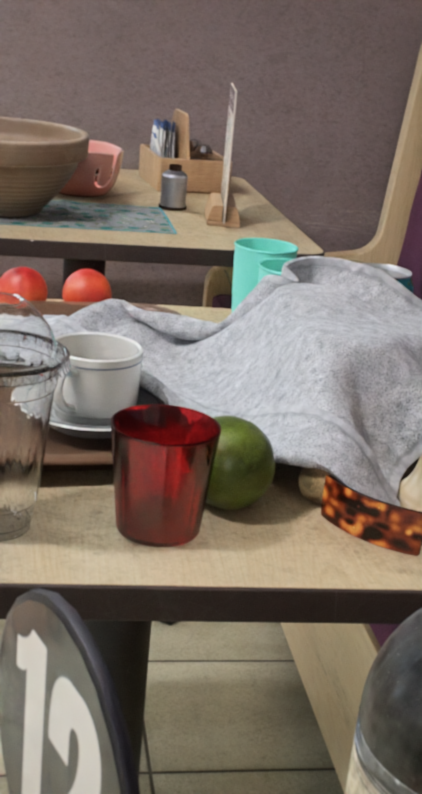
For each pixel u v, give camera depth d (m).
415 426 0.977
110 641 1.136
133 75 2.587
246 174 2.702
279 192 2.728
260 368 1.047
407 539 0.842
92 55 2.559
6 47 2.526
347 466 0.881
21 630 0.250
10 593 0.754
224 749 1.810
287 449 0.902
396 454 0.975
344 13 2.609
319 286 1.151
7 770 0.268
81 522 0.846
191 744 1.814
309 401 0.945
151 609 0.772
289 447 0.902
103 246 1.716
